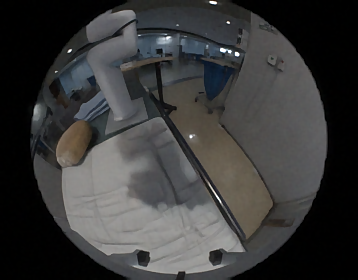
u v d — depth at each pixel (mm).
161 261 62
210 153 1047
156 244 101
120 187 180
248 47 341
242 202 680
